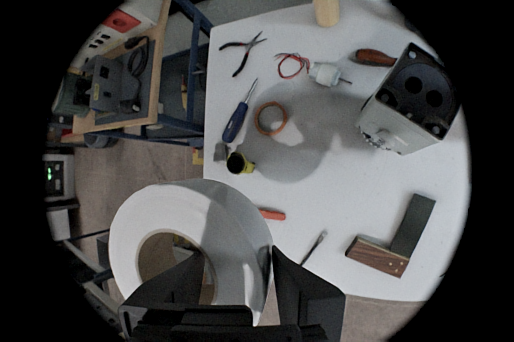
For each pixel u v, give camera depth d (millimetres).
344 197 356
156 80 447
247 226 138
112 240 161
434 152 294
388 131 215
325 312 83
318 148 373
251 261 129
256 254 128
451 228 281
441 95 155
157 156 1548
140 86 452
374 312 942
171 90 879
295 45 385
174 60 872
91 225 2059
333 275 365
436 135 152
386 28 314
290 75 391
